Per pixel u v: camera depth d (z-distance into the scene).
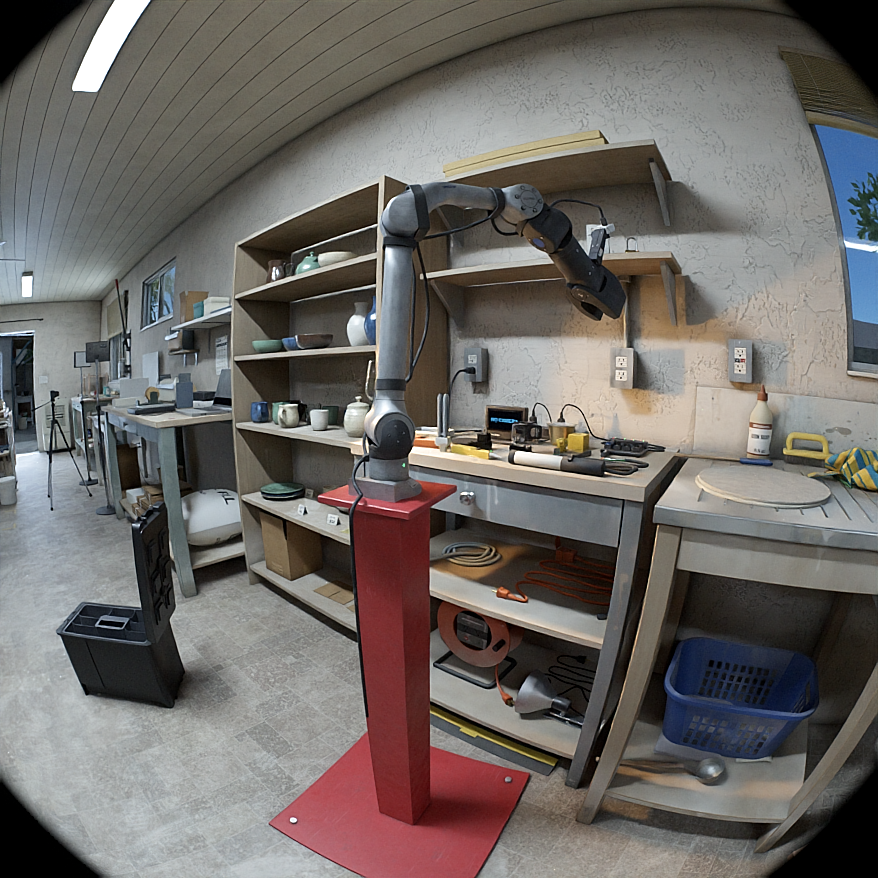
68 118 1.219
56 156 1.515
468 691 1.267
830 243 0.793
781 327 0.946
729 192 0.965
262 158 2.353
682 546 0.652
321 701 1.334
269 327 2.141
